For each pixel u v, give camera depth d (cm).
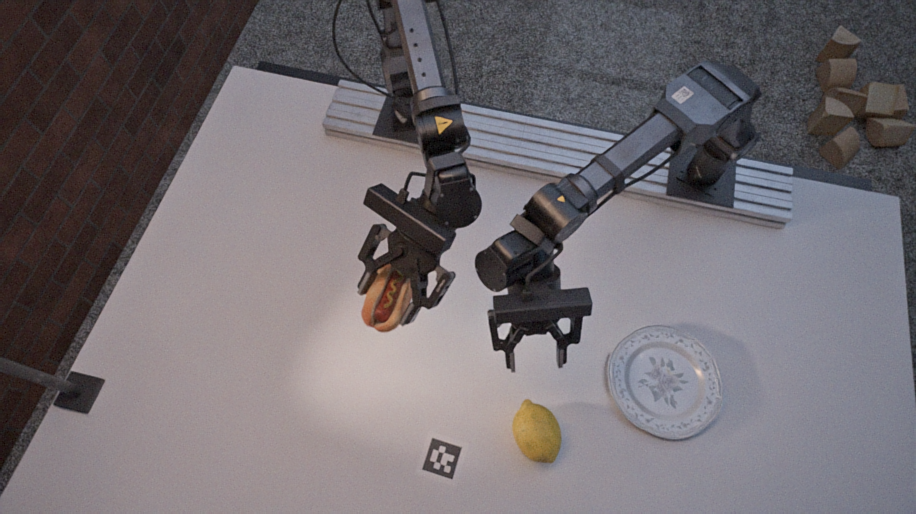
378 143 121.4
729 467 96.1
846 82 237.7
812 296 108.8
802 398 100.9
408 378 101.9
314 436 97.7
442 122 71.6
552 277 78.5
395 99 110.9
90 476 95.0
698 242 113.4
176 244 112.5
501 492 94.3
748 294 108.9
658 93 239.7
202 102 235.4
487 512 93.0
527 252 71.5
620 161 72.4
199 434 97.8
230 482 94.7
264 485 94.5
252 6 256.1
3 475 177.1
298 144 122.5
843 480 95.4
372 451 96.8
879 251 112.8
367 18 256.3
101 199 192.8
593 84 241.2
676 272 110.7
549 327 82.7
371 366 102.8
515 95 238.9
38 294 176.3
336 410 99.5
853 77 237.1
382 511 93.0
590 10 258.7
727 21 256.5
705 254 112.3
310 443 97.3
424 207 78.7
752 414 99.7
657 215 115.8
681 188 113.1
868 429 98.8
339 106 121.7
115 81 187.6
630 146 73.0
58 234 178.6
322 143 122.6
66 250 183.1
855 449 97.5
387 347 104.2
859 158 226.7
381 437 97.7
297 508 93.1
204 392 100.7
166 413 99.2
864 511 93.5
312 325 105.9
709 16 257.7
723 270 110.9
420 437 97.8
